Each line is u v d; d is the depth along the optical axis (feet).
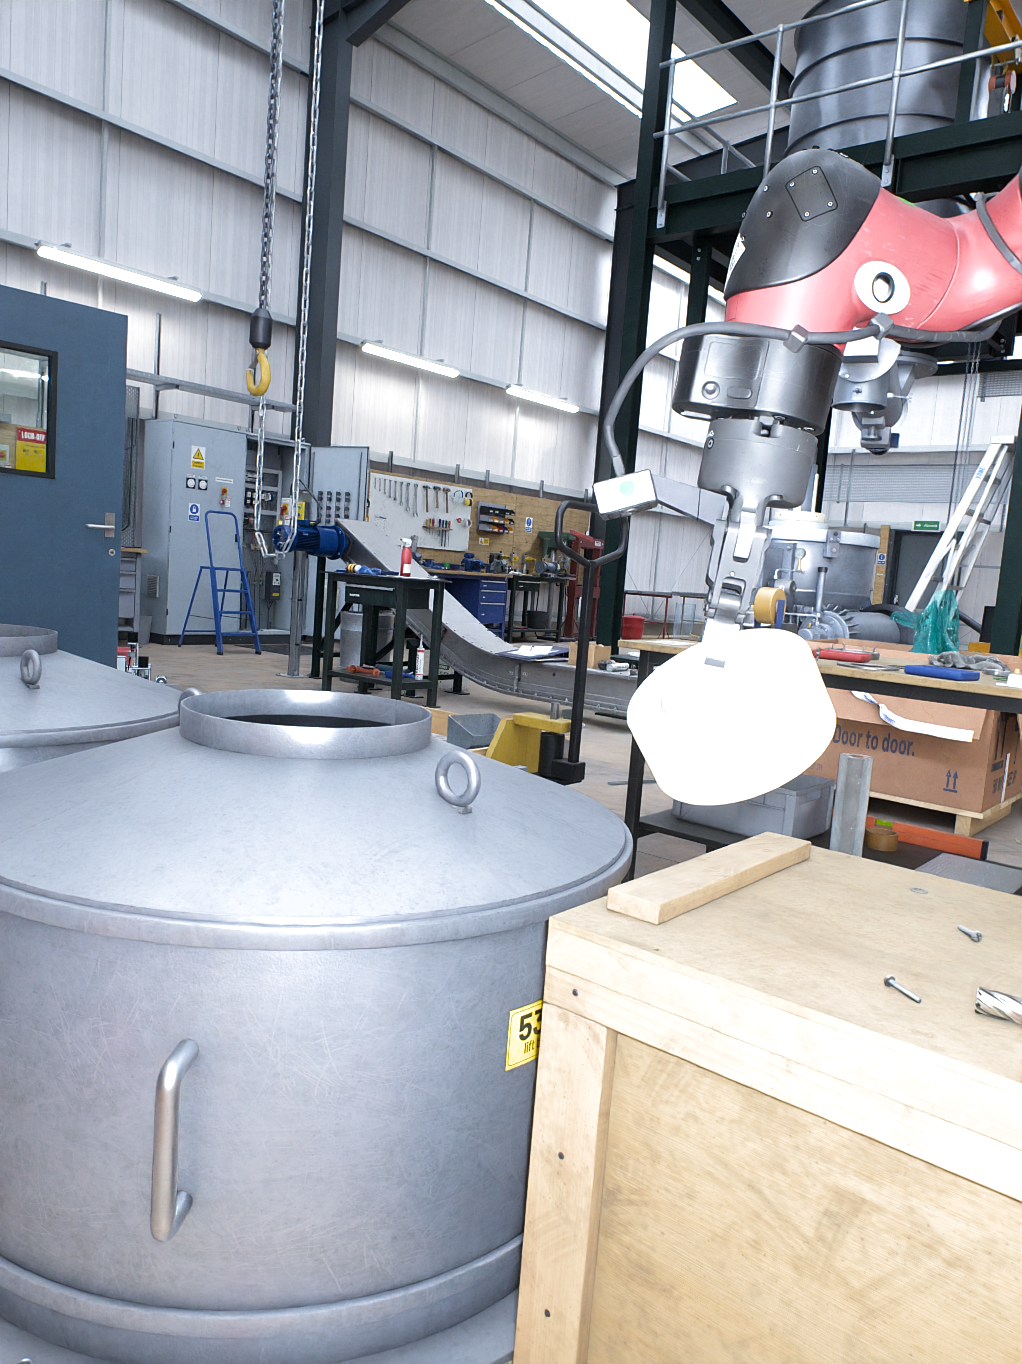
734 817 9.824
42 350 15.044
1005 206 2.166
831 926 3.006
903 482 52.356
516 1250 3.723
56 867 3.363
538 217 45.219
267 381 6.257
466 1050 3.474
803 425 2.194
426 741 4.500
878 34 25.027
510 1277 3.784
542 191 45.198
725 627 2.195
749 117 43.544
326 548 24.271
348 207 36.908
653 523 56.189
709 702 2.311
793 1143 2.511
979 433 51.925
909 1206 2.331
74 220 29.278
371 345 37.093
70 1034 3.259
